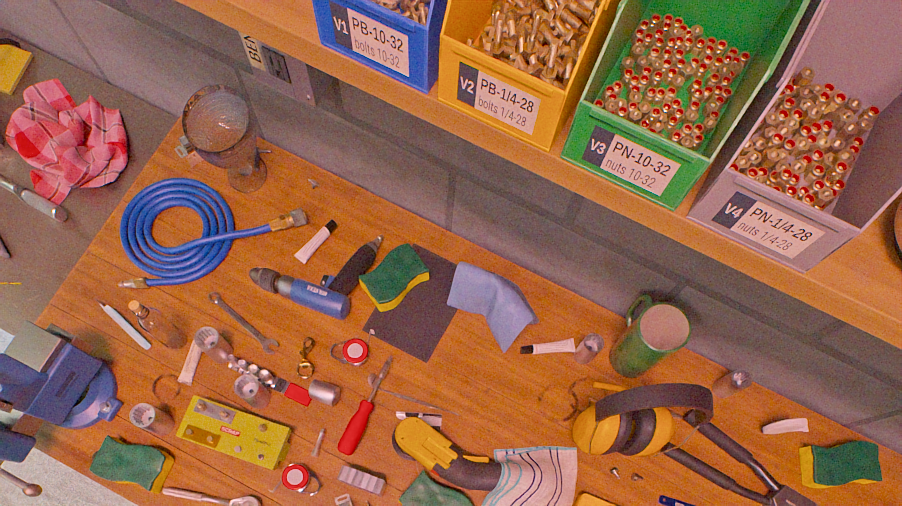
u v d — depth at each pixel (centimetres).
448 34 28.4
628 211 32.5
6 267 73.2
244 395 61.0
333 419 65.0
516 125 30.8
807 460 63.2
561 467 63.4
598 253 59.9
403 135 57.9
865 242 30.8
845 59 30.0
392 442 63.9
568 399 65.6
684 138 30.8
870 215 26.1
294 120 65.0
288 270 68.0
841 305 31.0
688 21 32.1
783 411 65.5
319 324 66.9
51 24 72.4
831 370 58.5
